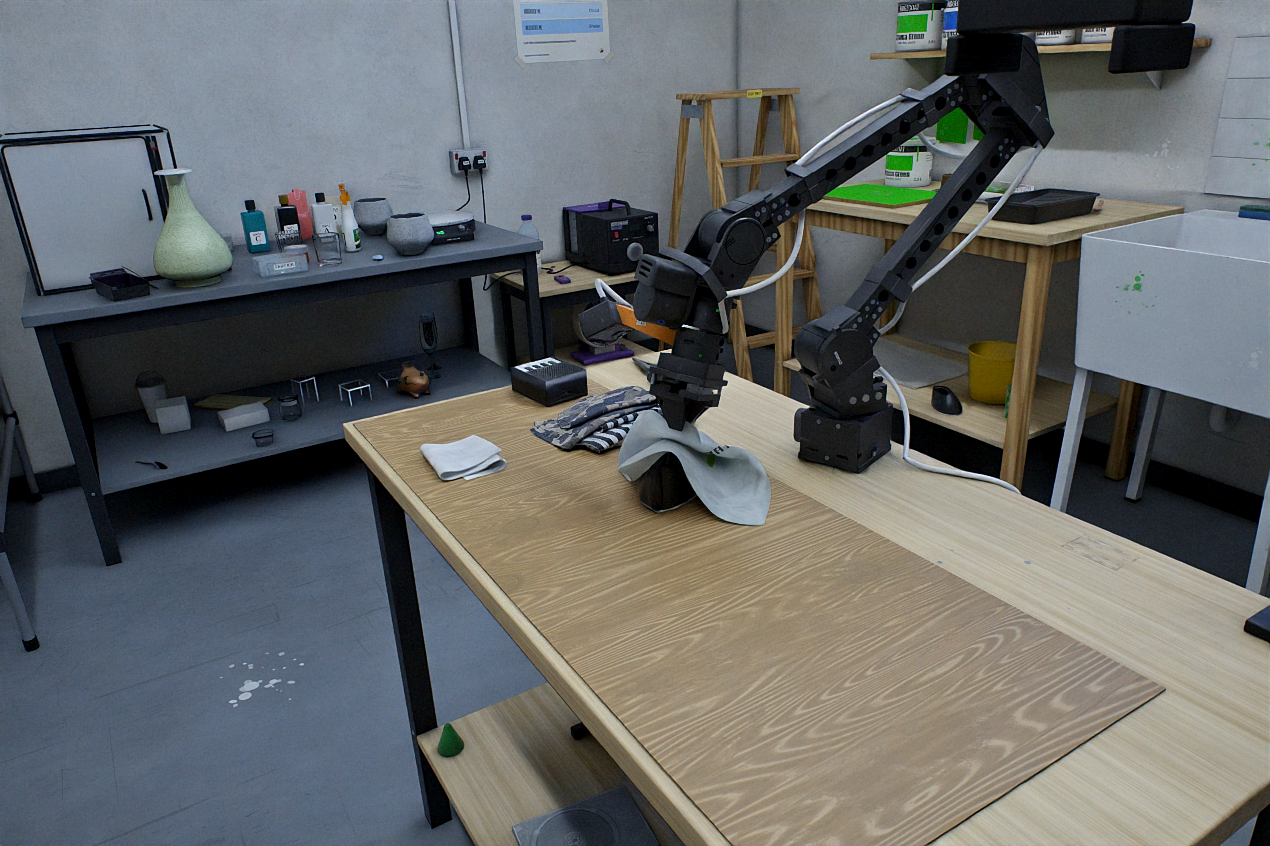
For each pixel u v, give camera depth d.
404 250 2.825
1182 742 0.684
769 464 1.182
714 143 3.468
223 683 2.074
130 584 2.503
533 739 1.545
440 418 1.383
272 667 2.123
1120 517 2.624
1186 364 2.070
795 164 1.052
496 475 1.180
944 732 0.701
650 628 0.847
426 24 3.291
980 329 3.239
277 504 2.936
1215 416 2.266
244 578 2.508
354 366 3.538
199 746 1.881
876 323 3.674
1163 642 0.799
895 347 3.327
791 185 1.028
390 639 2.209
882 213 2.681
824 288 3.892
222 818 1.694
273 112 3.114
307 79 3.138
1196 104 2.454
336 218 3.228
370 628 2.256
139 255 2.620
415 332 3.628
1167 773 0.656
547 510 1.081
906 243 1.121
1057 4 0.378
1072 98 2.749
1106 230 2.261
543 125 3.648
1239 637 0.801
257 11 2.996
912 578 0.908
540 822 1.366
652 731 0.716
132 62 2.857
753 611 0.866
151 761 1.845
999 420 2.676
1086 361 2.287
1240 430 2.552
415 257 2.820
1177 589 0.875
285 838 1.643
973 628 0.826
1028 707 0.724
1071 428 2.387
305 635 2.239
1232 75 2.357
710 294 1.026
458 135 3.477
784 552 0.966
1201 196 2.498
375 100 3.278
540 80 3.584
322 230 3.090
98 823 1.696
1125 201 2.650
